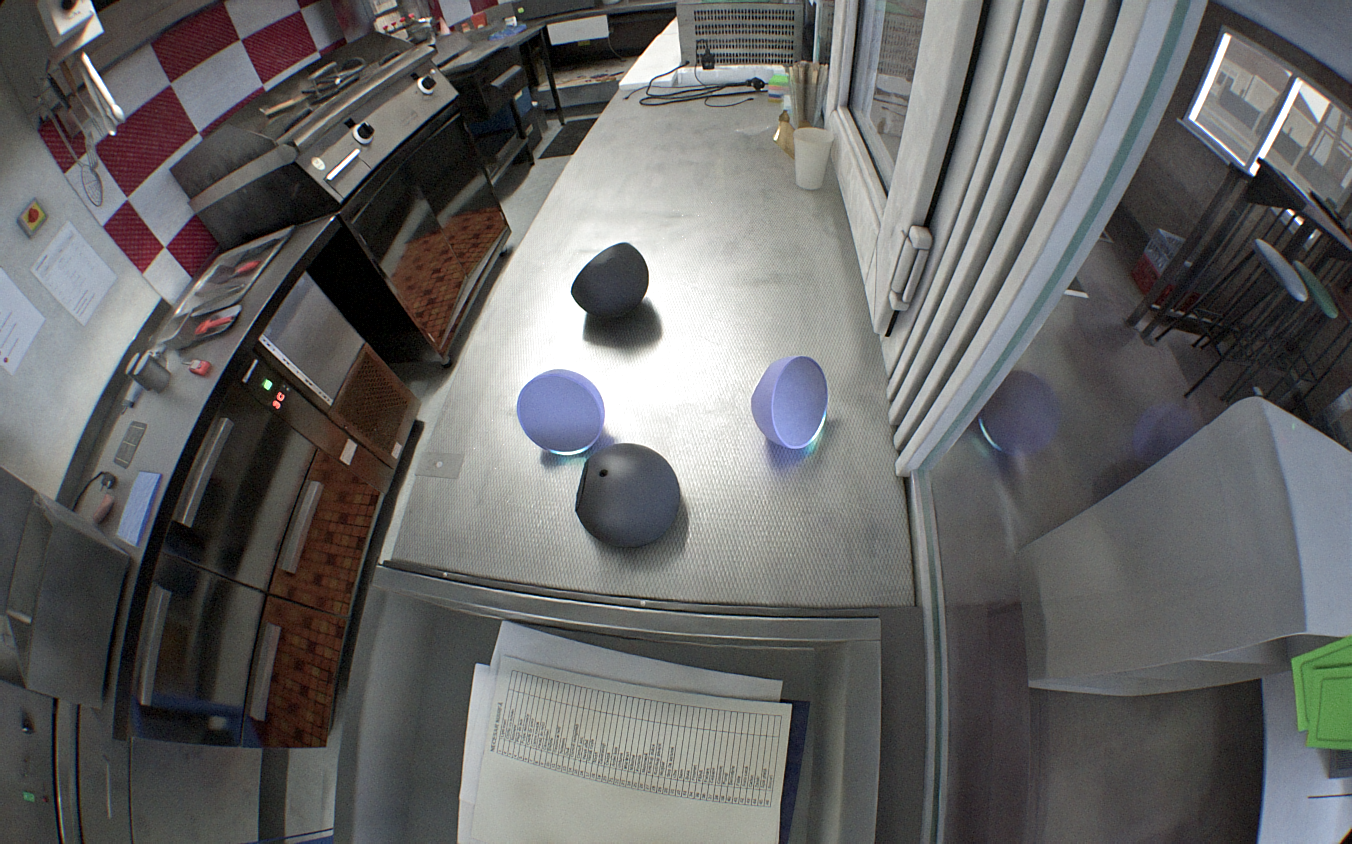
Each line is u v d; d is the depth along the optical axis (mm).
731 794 344
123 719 291
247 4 698
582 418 484
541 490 499
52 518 261
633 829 328
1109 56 113
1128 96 118
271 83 1025
